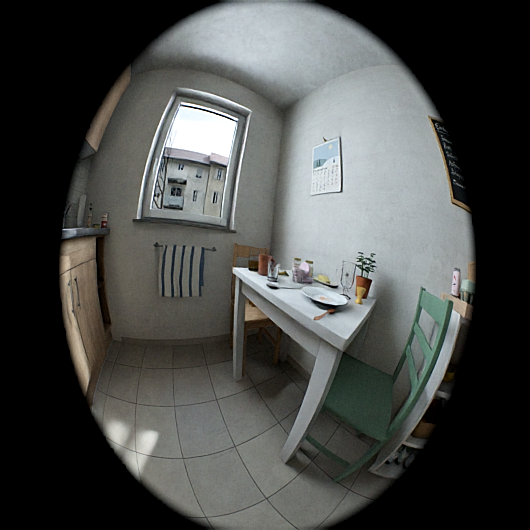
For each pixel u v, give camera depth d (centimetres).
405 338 40.7
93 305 27.3
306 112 103.9
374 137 51.9
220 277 127.3
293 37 31.4
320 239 100.0
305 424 32.8
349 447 36.6
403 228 45.6
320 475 26.1
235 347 87.3
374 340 59.1
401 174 41.2
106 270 51.6
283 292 53.1
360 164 66.4
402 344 41.7
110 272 55.3
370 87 36.9
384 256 57.7
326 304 43.5
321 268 98.8
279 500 15.8
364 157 62.7
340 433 48.8
